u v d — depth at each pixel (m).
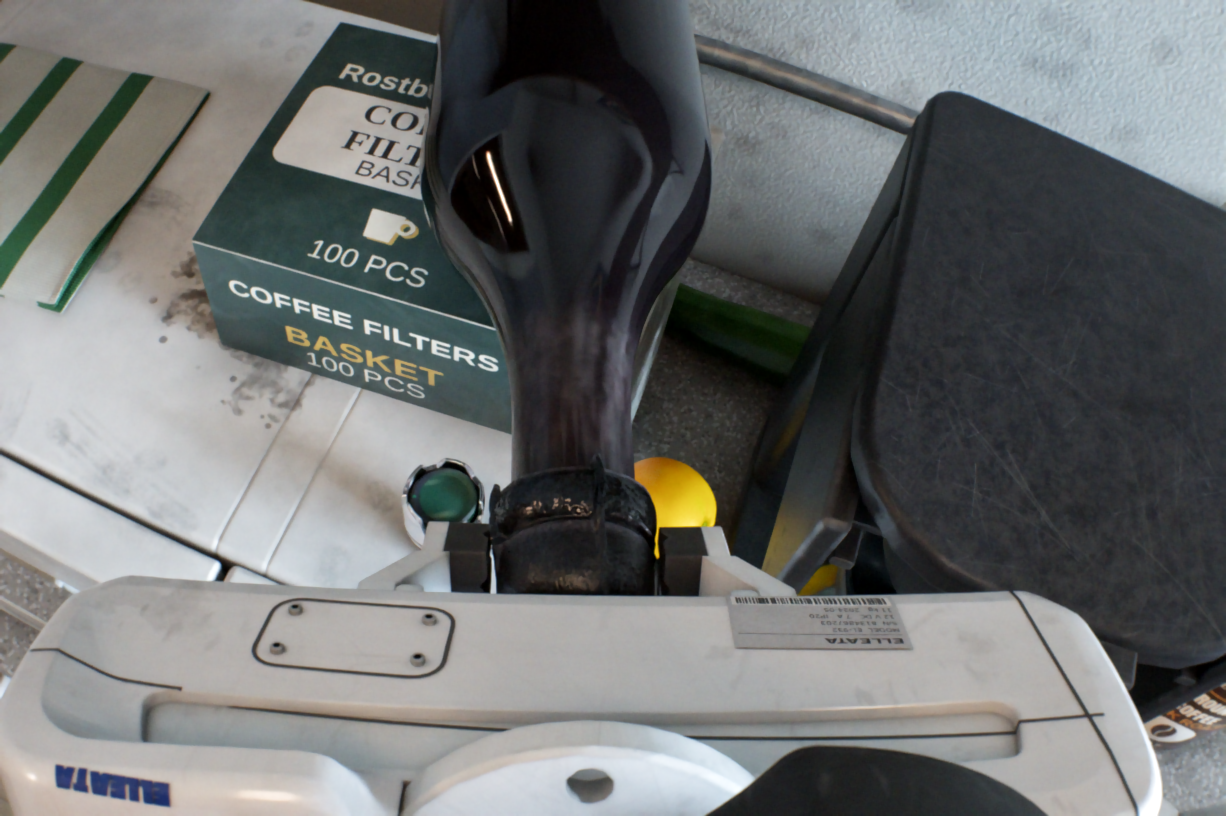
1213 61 0.526
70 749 0.129
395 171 0.391
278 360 0.420
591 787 0.139
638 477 0.644
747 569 0.224
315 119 0.401
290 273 0.364
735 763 0.142
